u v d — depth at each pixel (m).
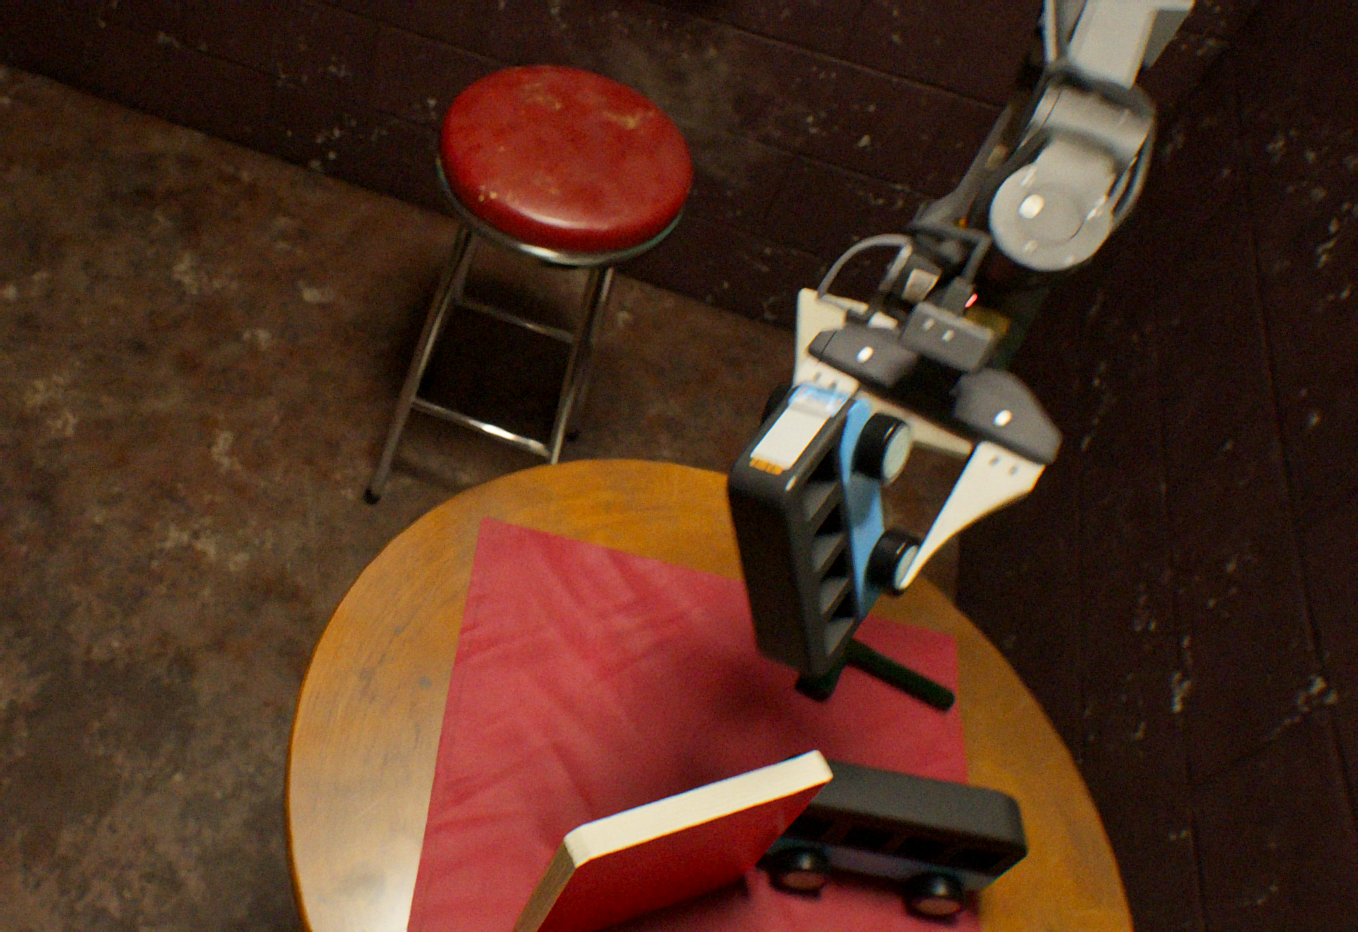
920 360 0.744
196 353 2.432
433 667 1.015
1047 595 1.894
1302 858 1.209
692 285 2.648
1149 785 1.466
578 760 0.978
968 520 0.733
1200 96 1.998
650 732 0.999
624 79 2.376
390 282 2.609
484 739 0.980
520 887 0.912
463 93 1.819
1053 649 1.813
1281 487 1.420
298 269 2.604
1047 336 2.267
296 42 2.582
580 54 2.372
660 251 2.617
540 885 0.823
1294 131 1.682
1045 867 0.967
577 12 2.317
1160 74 2.039
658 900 0.895
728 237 2.535
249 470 2.272
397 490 2.279
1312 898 1.185
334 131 2.704
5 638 2.018
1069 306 2.214
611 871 0.795
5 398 2.316
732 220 2.504
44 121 2.807
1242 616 1.405
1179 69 2.025
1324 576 1.303
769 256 2.532
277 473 2.275
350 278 2.604
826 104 2.269
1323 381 1.419
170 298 2.515
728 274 2.597
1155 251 1.949
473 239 2.094
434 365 2.384
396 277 2.620
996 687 1.060
